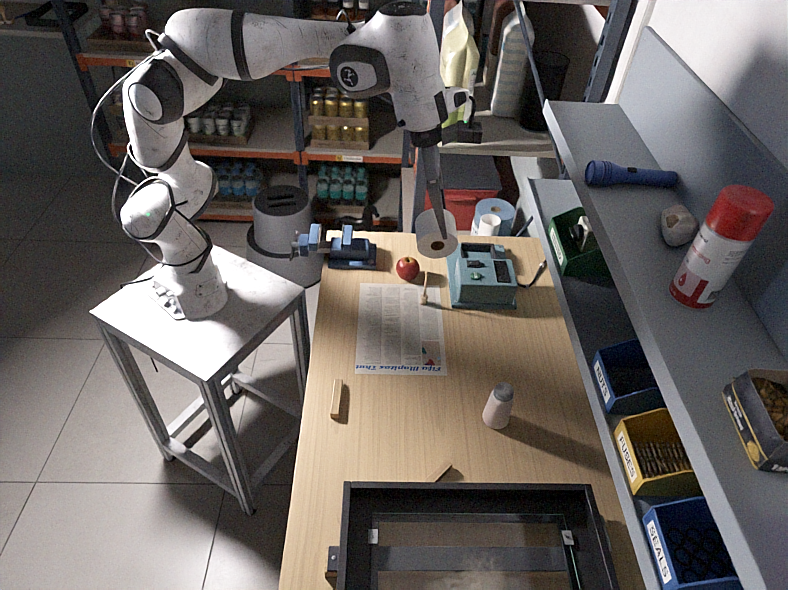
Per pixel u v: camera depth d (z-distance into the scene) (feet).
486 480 3.500
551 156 5.056
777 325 2.470
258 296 5.056
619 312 3.543
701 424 2.142
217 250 5.480
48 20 7.806
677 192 3.332
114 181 10.648
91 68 9.280
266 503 6.298
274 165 10.654
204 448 6.742
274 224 8.091
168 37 3.083
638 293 2.663
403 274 4.691
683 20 3.406
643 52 3.821
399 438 3.679
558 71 4.871
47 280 8.634
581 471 3.584
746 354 2.419
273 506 6.278
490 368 4.151
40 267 8.833
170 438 6.310
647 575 2.430
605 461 3.647
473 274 4.493
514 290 4.479
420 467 3.538
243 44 2.957
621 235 2.990
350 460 3.544
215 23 2.968
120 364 5.243
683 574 2.375
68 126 10.009
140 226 3.904
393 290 4.692
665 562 2.335
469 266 4.567
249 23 2.967
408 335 4.336
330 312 4.468
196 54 3.052
